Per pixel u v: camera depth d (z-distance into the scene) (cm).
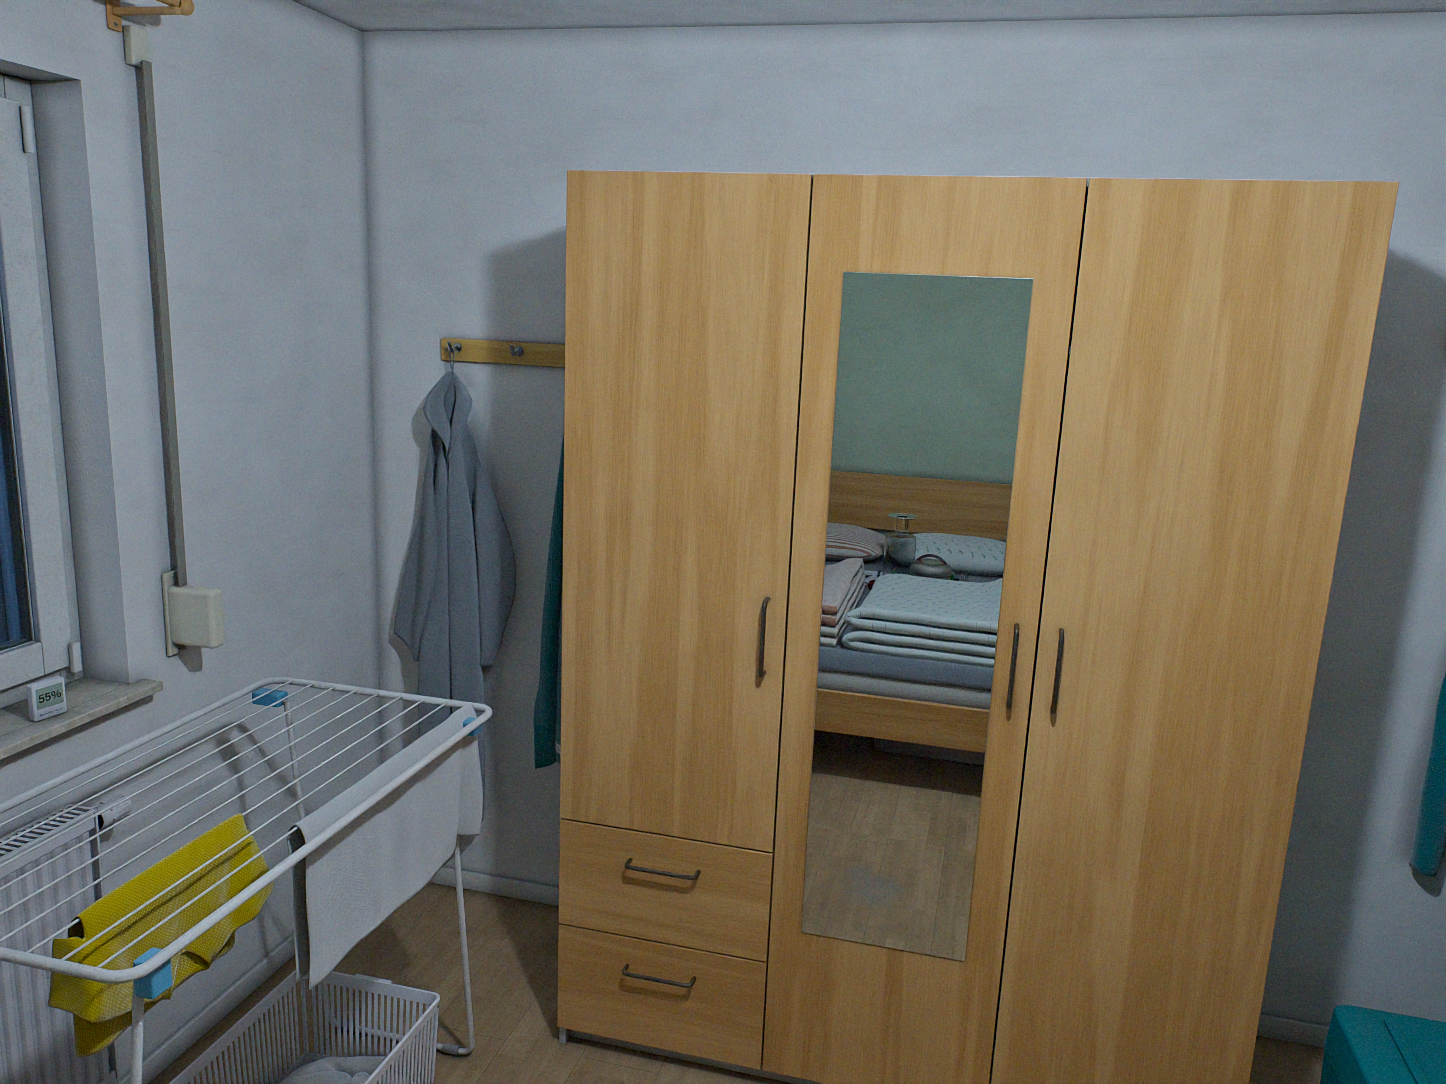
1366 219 185.9
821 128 261.4
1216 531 201.6
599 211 218.4
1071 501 206.9
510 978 287.1
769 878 238.4
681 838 242.4
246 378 254.4
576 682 240.6
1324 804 263.6
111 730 225.0
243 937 273.1
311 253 273.2
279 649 275.8
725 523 224.8
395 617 311.9
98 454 219.0
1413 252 236.3
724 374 218.7
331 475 290.1
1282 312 191.8
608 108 273.0
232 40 239.9
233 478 253.3
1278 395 194.5
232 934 181.6
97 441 218.4
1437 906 261.9
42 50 194.9
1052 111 248.3
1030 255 200.1
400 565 313.8
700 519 226.0
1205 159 242.6
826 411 215.1
